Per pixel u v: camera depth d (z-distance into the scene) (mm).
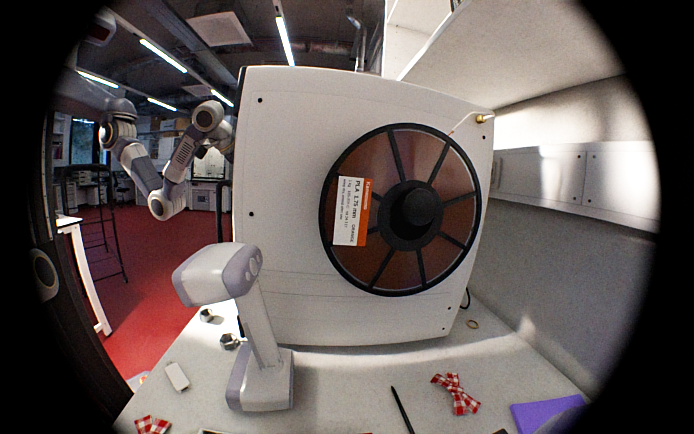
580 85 200
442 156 196
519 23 154
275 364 206
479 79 345
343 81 244
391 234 206
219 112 371
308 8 2045
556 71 206
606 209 155
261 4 1878
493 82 337
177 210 469
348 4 1457
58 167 2113
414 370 282
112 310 945
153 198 407
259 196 261
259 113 240
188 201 4717
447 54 294
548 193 271
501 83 328
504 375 235
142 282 1446
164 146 4796
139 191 4465
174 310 1262
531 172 312
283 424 173
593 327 166
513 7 133
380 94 252
